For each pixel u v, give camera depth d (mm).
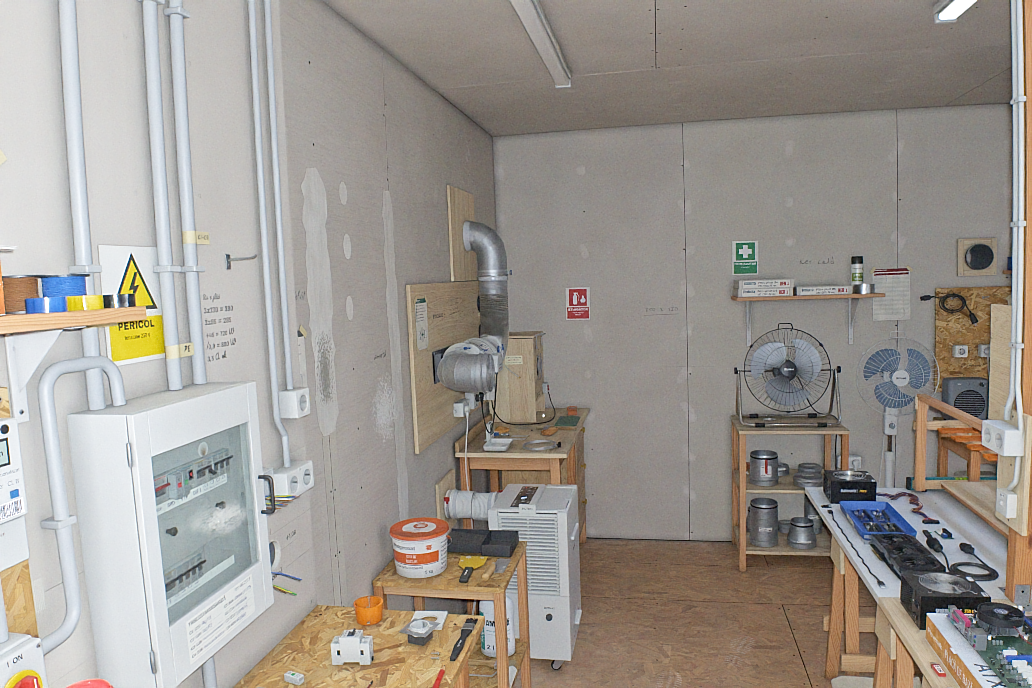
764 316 4201
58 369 1014
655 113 3918
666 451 4396
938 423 2643
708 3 2297
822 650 3063
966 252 3909
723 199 4182
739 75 3183
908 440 4105
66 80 1045
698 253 4241
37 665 902
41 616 1001
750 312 4120
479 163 4075
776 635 3217
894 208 3997
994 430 1746
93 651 1095
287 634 1687
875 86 3424
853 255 4068
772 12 2390
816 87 3427
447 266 3416
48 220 1034
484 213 4171
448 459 3368
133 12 1211
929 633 1593
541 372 4271
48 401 995
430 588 2398
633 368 4386
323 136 2155
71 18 1041
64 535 1011
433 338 3123
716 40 2680
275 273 1679
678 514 4420
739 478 3894
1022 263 1686
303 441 1796
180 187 1320
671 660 3056
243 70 1552
